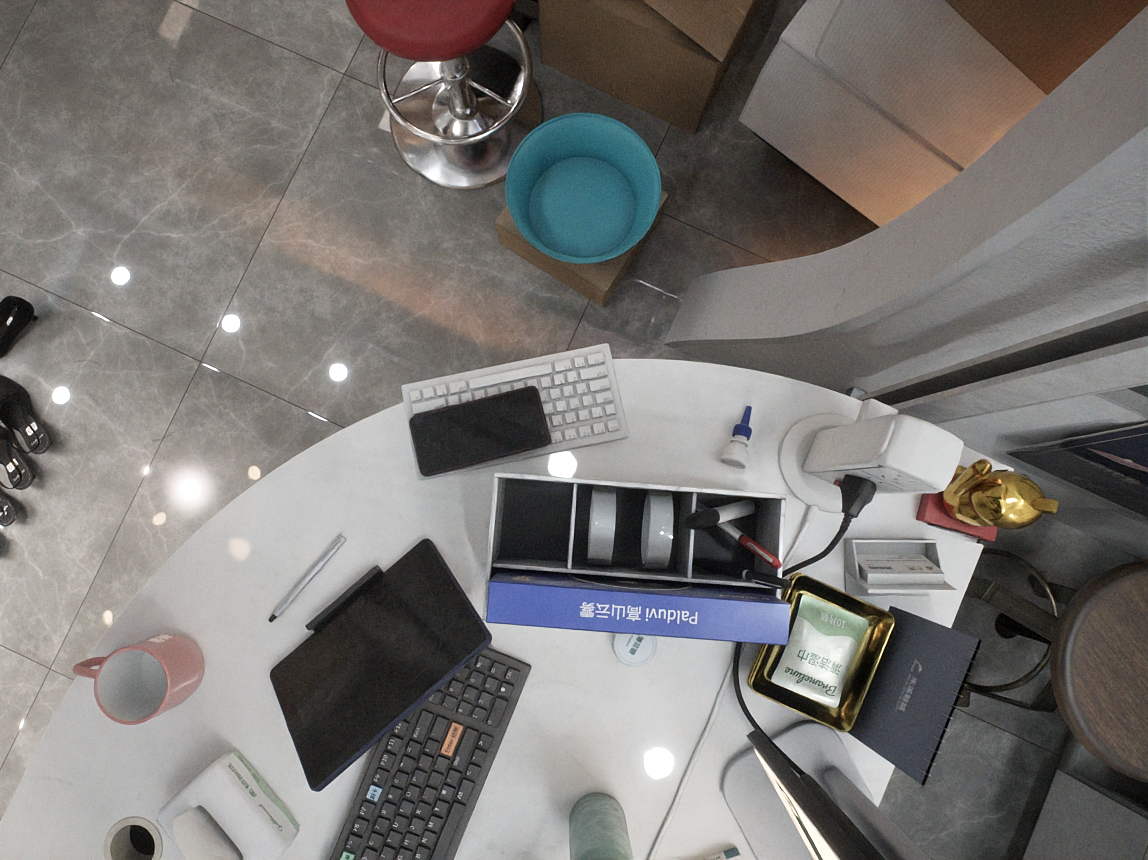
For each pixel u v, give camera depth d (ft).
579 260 5.387
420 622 2.905
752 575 2.634
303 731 2.855
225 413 6.155
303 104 6.367
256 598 3.132
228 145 6.336
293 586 3.137
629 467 3.182
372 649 2.927
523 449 3.079
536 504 2.930
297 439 6.141
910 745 2.724
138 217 6.283
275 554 3.147
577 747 3.090
